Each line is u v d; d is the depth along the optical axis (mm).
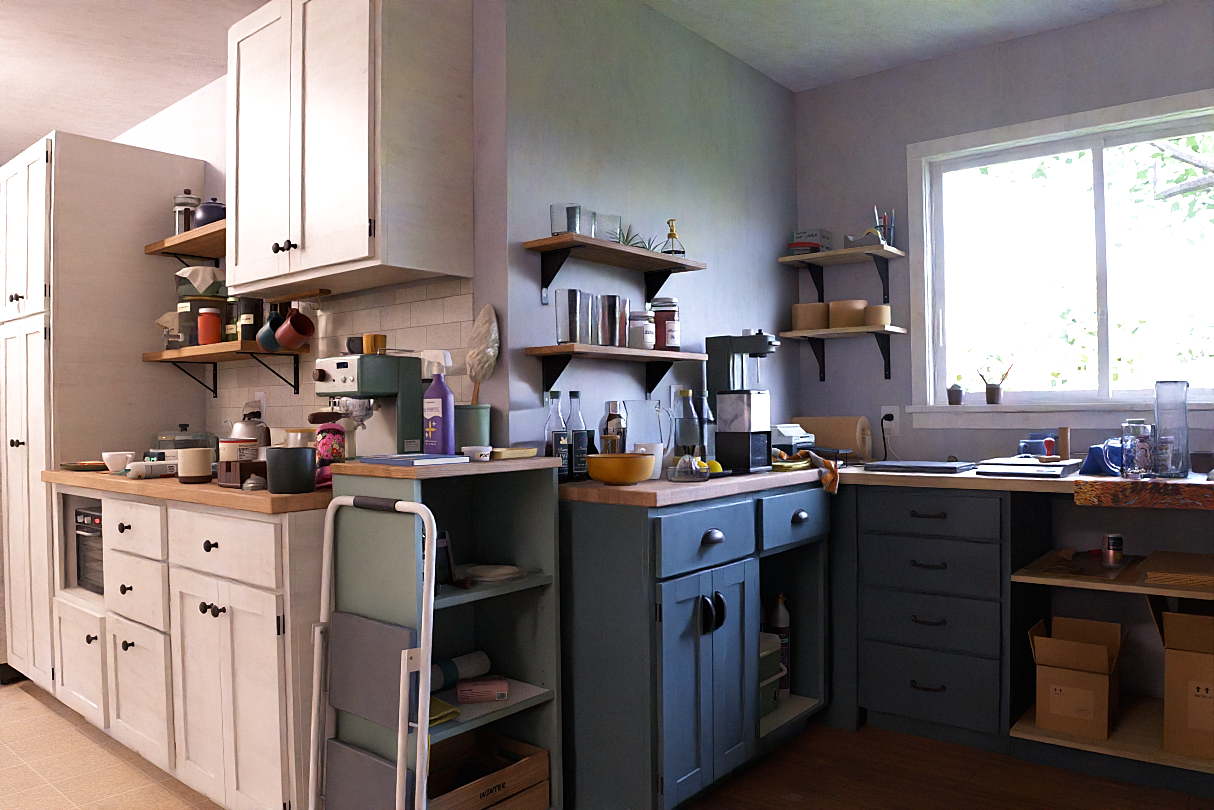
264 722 1999
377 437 2298
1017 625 2617
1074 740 2443
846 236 3274
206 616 2178
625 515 2122
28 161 3098
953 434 3223
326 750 2006
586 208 2561
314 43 2322
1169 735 2321
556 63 2464
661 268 2713
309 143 2335
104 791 2412
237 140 2590
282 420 3017
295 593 1953
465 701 2043
